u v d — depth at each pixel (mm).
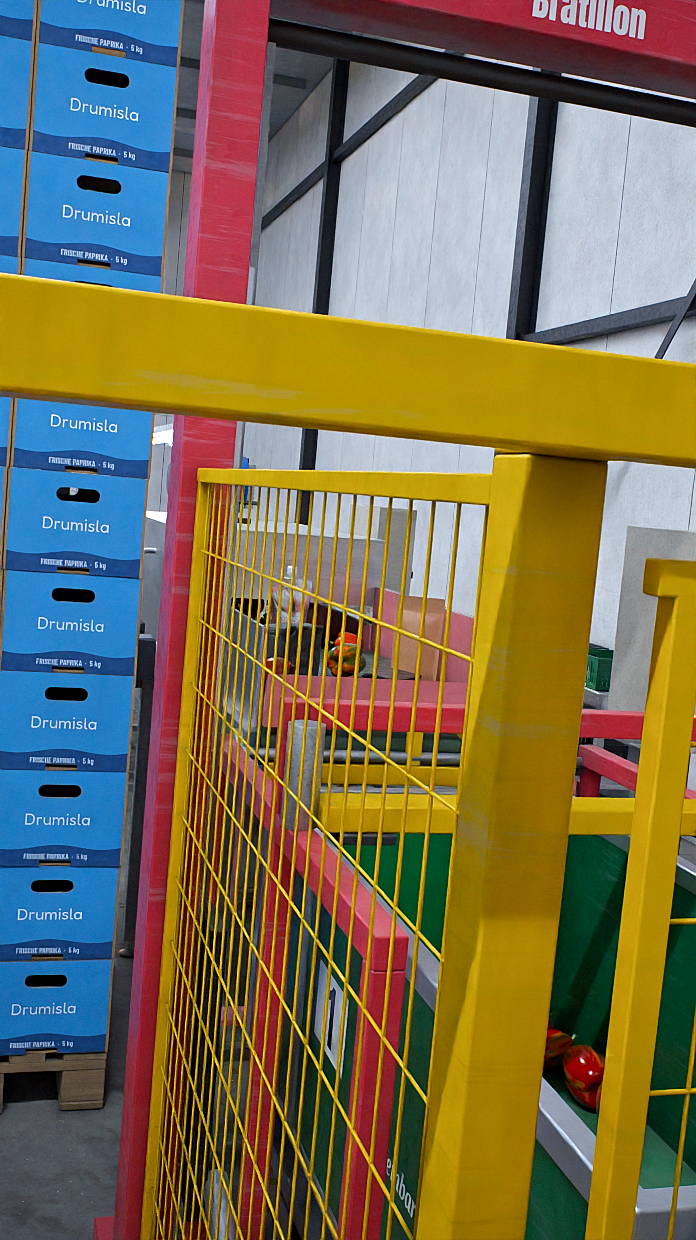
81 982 2817
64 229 2617
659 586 647
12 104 2559
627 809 1888
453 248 9304
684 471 6020
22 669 2700
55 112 2584
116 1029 3293
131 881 3771
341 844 1051
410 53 1935
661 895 668
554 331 7316
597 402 607
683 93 2100
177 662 1867
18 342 530
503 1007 706
